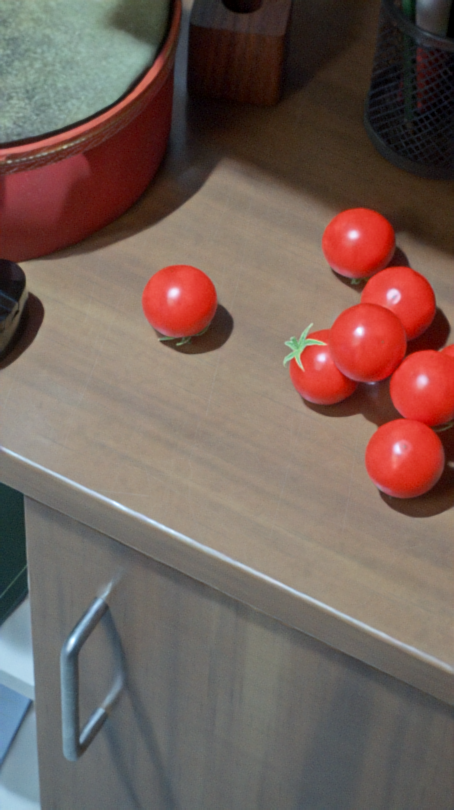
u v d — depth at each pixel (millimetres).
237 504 1065
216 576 1060
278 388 1105
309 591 1038
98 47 1108
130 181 1151
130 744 1242
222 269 1147
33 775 1579
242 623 1087
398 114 1209
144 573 1100
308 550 1051
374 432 1091
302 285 1142
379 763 1118
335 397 1082
